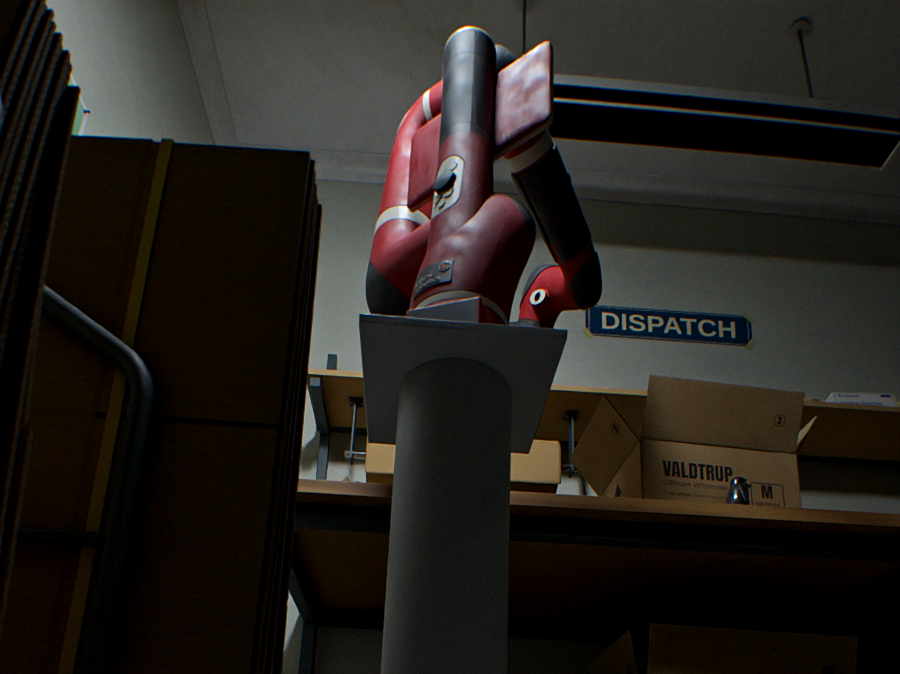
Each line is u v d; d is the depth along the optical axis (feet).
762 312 8.054
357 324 7.747
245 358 2.145
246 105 7.610
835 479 7.533
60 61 1.585
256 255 2.244
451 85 3.235
